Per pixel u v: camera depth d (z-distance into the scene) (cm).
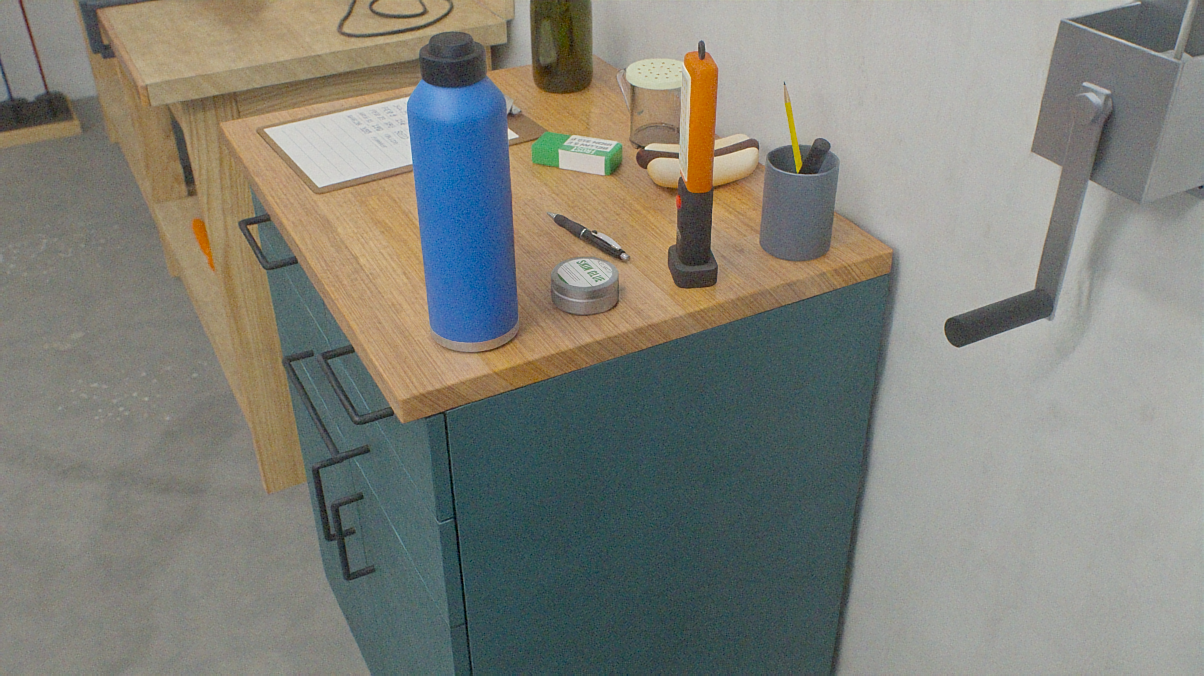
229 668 198.3
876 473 142.6
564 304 113.6
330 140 148.2
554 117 154.9
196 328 287.0
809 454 135.1
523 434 112.0
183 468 242.4
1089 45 87.1
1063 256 93.2
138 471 241.7
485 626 123.1
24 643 203.5
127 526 227.9
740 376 122.7
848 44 125.5
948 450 128.9
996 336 117.2
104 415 257.8
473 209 100.0
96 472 241.6
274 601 211.0
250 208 203.2
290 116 155.8
